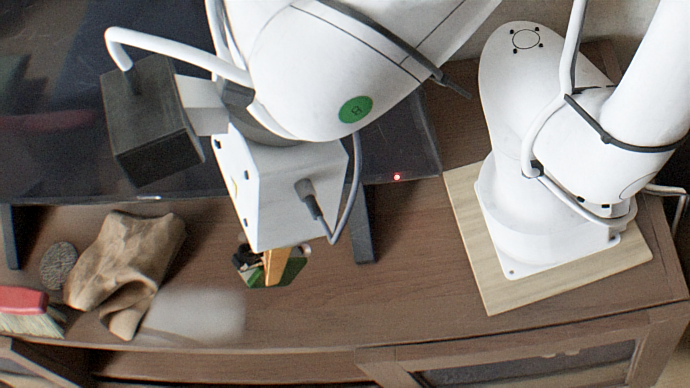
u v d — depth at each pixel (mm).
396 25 268
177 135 281
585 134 410
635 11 862
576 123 421
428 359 562
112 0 420
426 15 275
